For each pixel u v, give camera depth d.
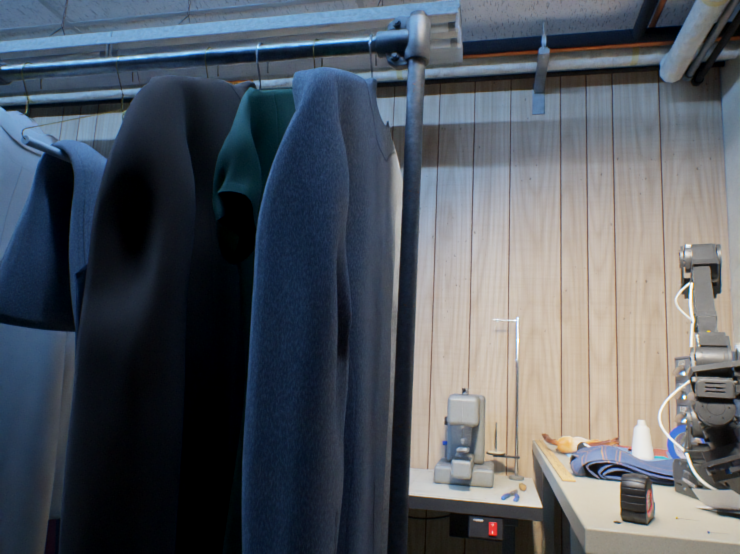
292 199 0.574
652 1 1.889
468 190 2.434
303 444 0.531
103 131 2.882
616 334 2.218
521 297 2.315
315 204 0.573
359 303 0.700
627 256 2.255
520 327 2.296
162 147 0.628
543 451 1.779
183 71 2.137
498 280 2.345
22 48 2.015
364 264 0.719
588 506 1.019
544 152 2.393
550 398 2.228
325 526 0.536
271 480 0.533
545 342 2.266
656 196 2.269
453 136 2.488
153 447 0.583
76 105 2.893
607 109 2.367
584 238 2.301
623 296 2.233
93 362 0.586
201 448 0.673
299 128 0.590
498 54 2.261
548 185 2.367
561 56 2.246
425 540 2.240
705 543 0.832
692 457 1.170
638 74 2.364
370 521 0.756
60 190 0.891
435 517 2.168
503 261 2.354
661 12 2.044
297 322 0.551
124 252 0.621
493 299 2.337
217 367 0.709
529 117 2.431
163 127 0.638
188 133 0.701
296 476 0.528
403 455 0.775
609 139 2.345
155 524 0.585
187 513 0.650
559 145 2.384
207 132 0.712
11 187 0.973
